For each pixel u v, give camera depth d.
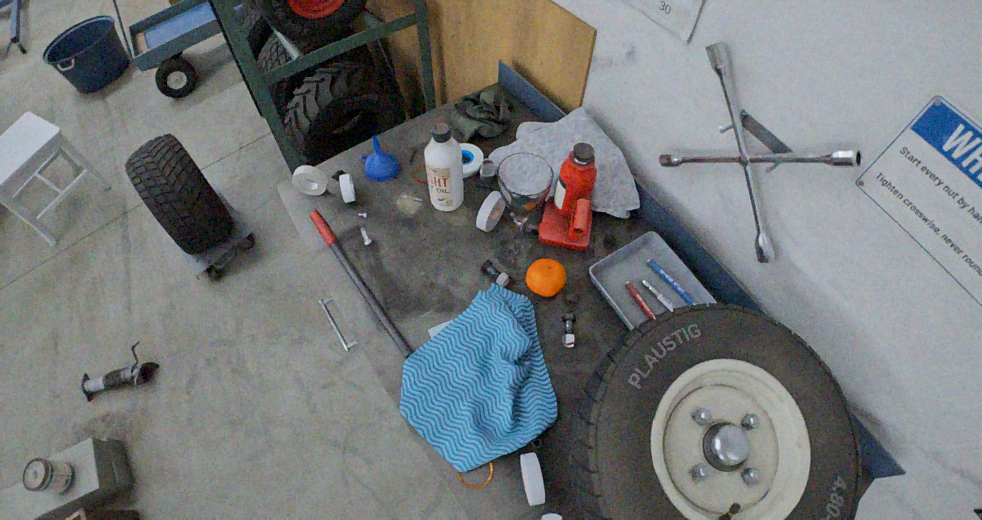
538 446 0.661
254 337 1.668
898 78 0.404
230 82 2.491
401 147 0.995
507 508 0.631
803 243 0.637
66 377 1.539
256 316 1.714
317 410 1.533
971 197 0.385
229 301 1.745
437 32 1.337
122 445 1.412
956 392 0.487
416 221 0.894
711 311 0.585
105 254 1.856
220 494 1.359
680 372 0.552
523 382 0.727
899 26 0.376
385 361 0.749
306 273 1.817
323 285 1.790
